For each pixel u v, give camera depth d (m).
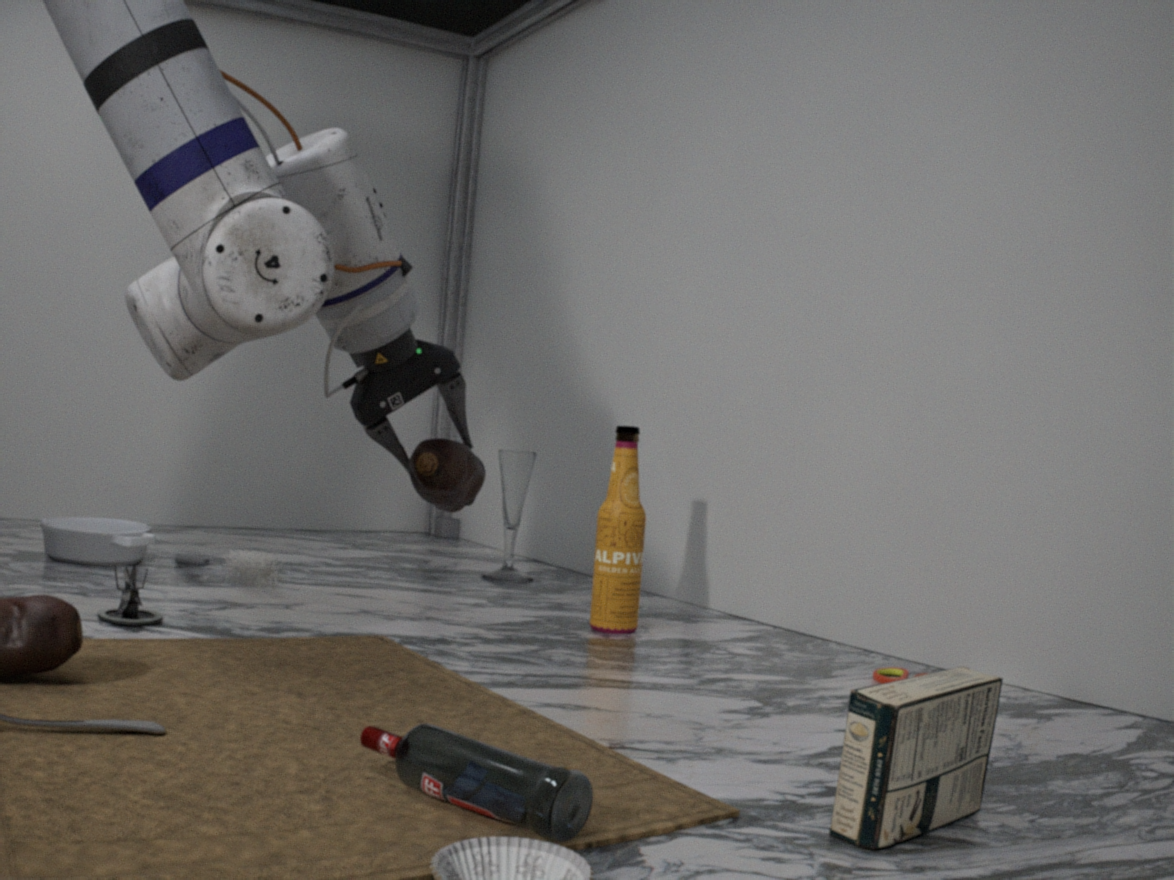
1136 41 0.803
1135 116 0.810
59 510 1.617
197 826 0.468
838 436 1.139
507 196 1.867
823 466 1.157
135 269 1.674
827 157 1.170
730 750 0.697
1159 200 0.792
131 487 1.687
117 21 0.634
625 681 0.892
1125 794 0.578
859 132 1.125
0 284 1.543
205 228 0.682
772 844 0.520
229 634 0.935
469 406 1.945
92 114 1.610
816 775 0.643
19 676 0.674
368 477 1.931
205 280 0.679
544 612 1.215
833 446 1.145
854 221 1.130
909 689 0.535
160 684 0.717
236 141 0.690
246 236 0.683
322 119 1.846
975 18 0.973
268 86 1.784
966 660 0.960
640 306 1.487
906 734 0.507
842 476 1.130
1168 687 0.759
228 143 0.684
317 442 1.873
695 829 0.541
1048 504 0.892
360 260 0.891
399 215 1.941
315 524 1.877
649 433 1.451
